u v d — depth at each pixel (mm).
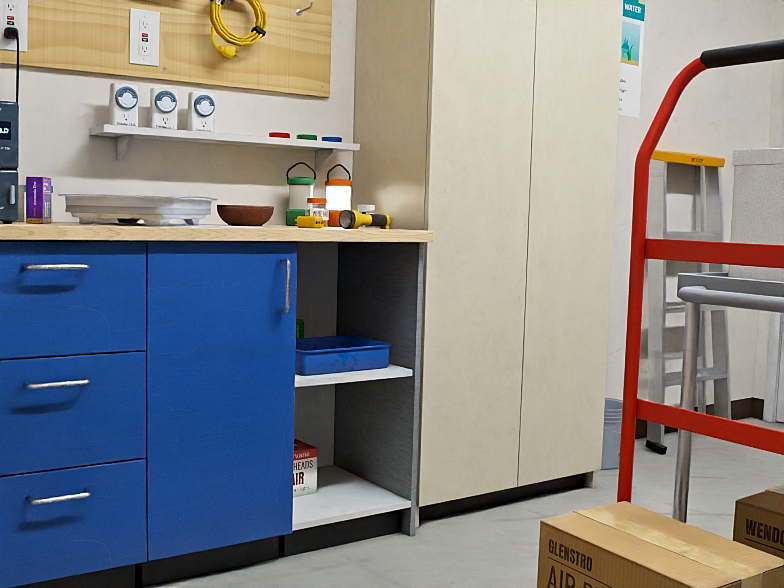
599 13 2915
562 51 2835
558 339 2937
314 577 2297
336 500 2591
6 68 2291
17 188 1947
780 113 4177
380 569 2362
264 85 2696
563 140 2871
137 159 2512
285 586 2235
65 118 2389
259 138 2580
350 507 2532
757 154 1691
